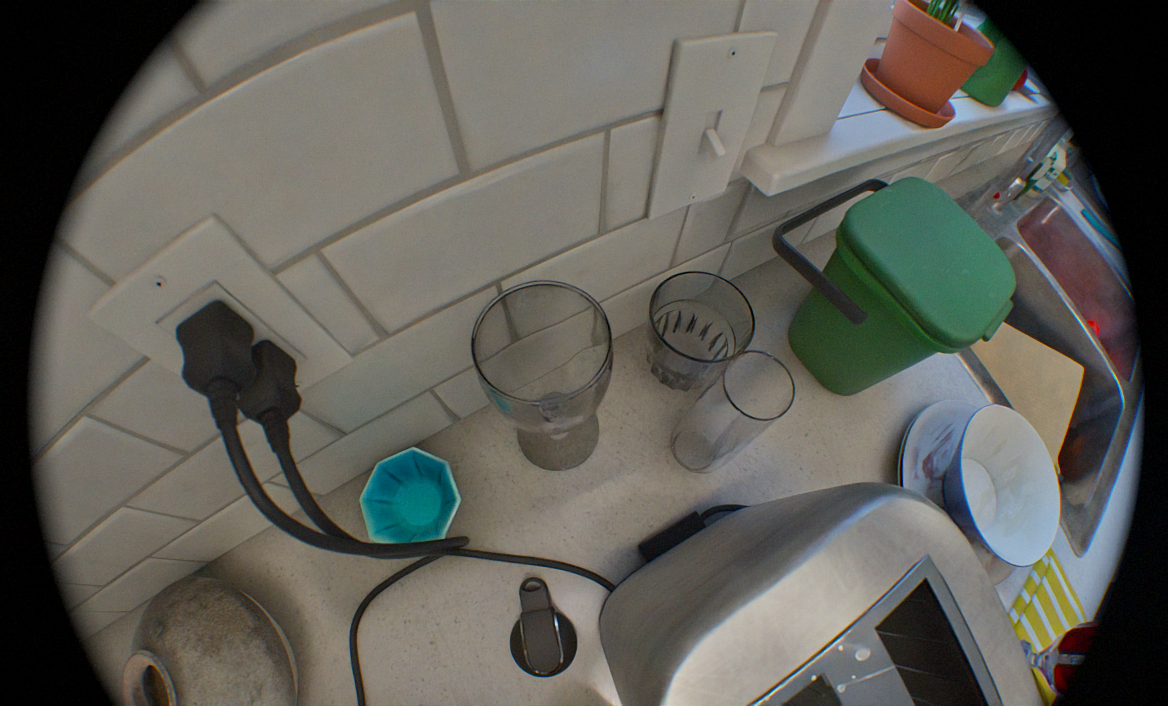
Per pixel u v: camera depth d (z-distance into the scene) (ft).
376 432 0.986
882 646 0.434
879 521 0.499
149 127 0.245
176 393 0.513
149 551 0.763
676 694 0.427
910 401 1.243
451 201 0.559
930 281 0.780
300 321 0.553
